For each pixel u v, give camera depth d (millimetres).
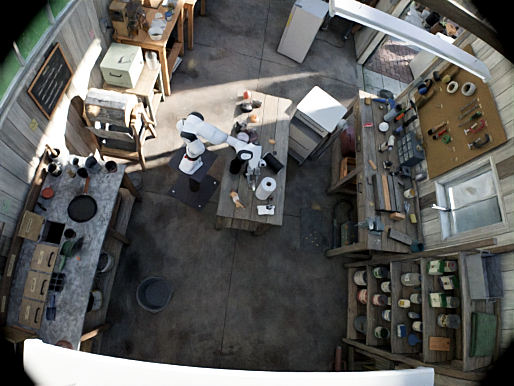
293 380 642
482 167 1954
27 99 1518
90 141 2579
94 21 2072
